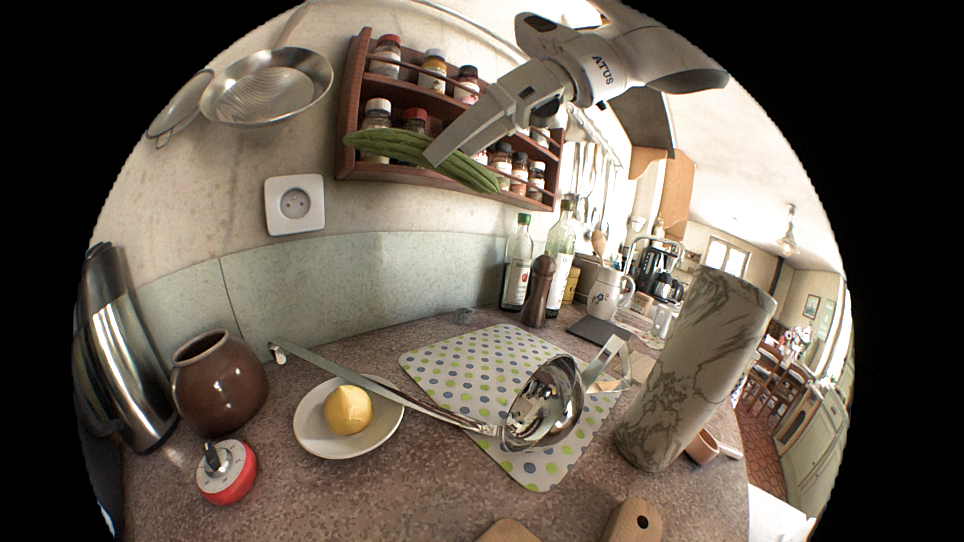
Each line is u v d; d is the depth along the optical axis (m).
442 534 0.137
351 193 0.265
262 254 0.222
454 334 0.413
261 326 0.264
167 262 0.126
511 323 0.483
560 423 0.147
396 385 0.278
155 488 0.076
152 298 0.121
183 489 0.097
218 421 0.152
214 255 0.176
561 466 0.190
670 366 0.150
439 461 0.192
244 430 0.179
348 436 0.198
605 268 0.525
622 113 0.483
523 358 0.355
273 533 0.108
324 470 0.167
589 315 0.584
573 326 0.491
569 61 0.080
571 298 0.671
